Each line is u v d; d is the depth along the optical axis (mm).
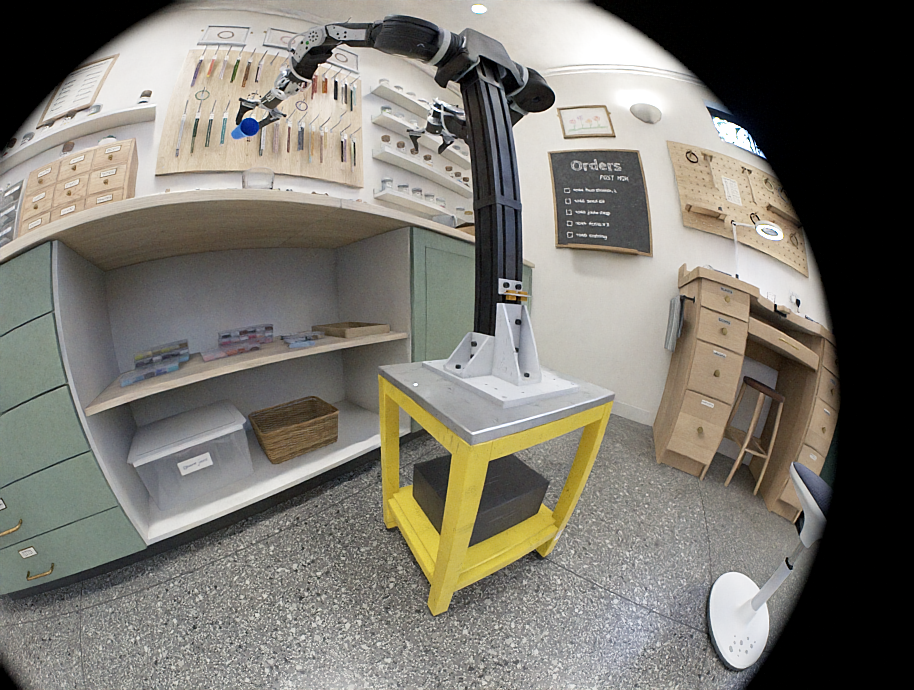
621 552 506
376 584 555
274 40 350
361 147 941
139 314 664
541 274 1470
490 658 357
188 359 726
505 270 373
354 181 1003
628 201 812
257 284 931
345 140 848
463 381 408
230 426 690
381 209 641
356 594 530
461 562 382
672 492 642
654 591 352
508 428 291
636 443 1004
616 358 1253
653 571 406
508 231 346
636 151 576
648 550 473
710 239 491
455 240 903
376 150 1006
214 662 324
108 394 432
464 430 286
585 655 295
